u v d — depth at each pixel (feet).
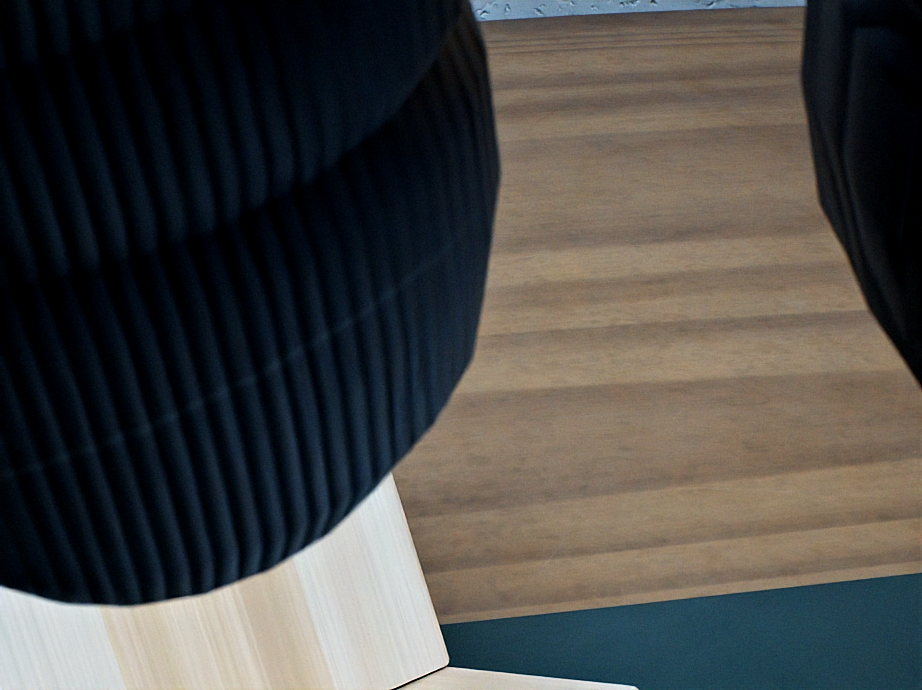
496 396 1.000
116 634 0.537
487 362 1.036
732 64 1.502
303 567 0.564
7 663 0.522
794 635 0.776
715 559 0.844
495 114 1.414
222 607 0.552
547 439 0.954
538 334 1.063
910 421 0.944
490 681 0.552
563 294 1.109
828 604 0.794
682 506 0.887
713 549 0.852
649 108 1.408
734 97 1.424
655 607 0.803
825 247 1.150
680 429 0.953
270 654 0.559
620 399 0.987
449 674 0.577
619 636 0.786
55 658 0.529
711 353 1.027
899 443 0.925
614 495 0.900
